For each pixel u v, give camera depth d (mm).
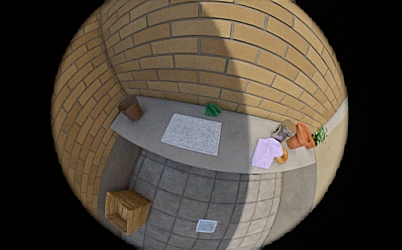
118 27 154
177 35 236
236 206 538
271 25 114
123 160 620
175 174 798
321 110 202
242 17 136
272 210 355
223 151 349
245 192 640
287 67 203
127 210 207
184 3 123
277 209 330
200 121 442
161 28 210
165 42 263
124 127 399
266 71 262
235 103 448
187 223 408
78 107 171
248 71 293
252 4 77
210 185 732
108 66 345
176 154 337
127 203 288
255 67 269
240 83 349
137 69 392
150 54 313
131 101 428
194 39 244
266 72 266
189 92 465
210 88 414
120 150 595
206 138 384
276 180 648
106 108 429
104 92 383
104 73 332
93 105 303
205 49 271
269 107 395
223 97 437
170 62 340
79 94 165
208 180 769
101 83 336
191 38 242
